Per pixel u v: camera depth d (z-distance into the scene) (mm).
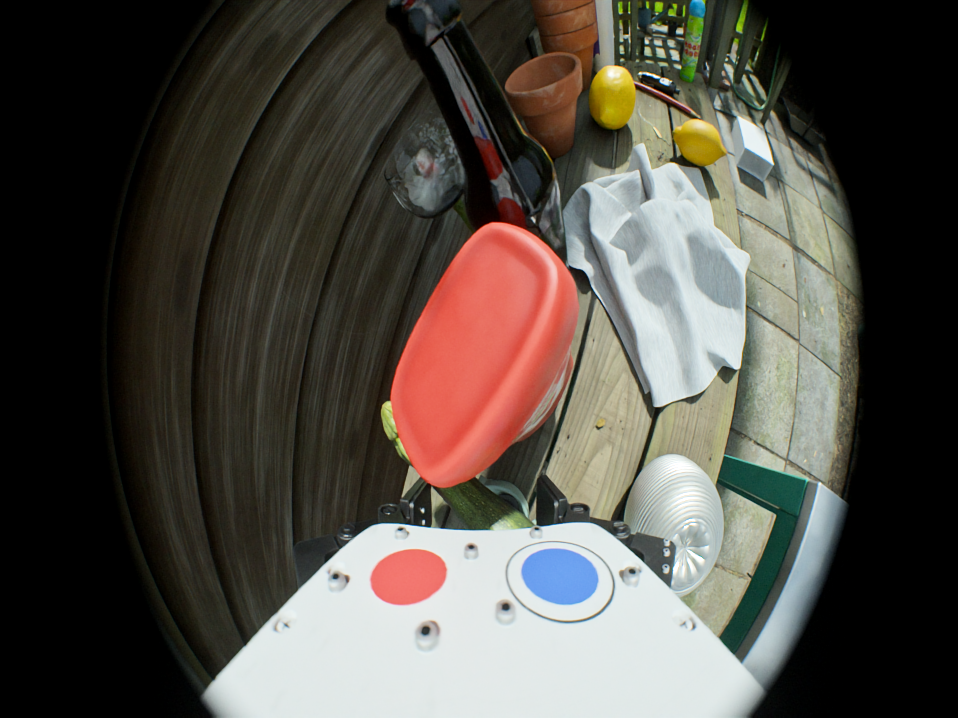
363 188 171
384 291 230
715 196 111
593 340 180
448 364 60
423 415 62
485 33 195
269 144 77
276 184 95
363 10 75
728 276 96
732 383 96
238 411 102
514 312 51
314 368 177
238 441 102
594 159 203
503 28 213
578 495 163
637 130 171
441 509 237
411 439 62
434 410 60
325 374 189
